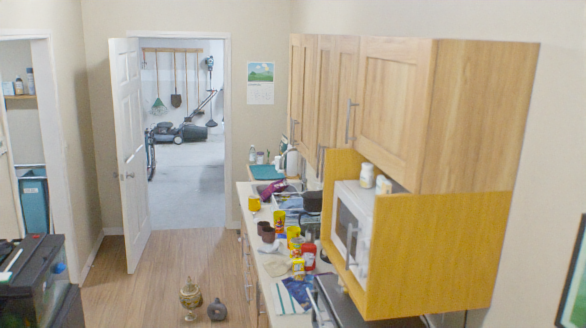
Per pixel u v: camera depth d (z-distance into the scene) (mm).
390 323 1498
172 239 4551
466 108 1157
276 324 1868
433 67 1107
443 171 1200
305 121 2463
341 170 1689
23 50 3940
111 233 4593
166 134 8346
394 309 1309
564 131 1078
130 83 3788
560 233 1099
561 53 1079
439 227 1253
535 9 1158
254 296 2852
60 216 3413
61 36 3343
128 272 3852
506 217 1288
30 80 3924
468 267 1316
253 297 2914
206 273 3933
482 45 1113
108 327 3168
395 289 1288
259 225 2640
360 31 2443
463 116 1162
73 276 3579
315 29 3381
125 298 3522
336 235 1674
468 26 1458
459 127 1170
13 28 2458
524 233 1227
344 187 1611
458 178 1216
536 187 1178
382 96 1413
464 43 1102
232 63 4331
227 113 4460
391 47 1317
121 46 3488
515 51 1135
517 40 1231
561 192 1093
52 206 3379
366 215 1368
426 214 1231
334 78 1885
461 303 1353
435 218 1241
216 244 4476
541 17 1139
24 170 4195
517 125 1203
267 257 2427
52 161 3280
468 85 1138
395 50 1291
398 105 1301
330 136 1968
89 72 4104
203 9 4133
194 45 8669
